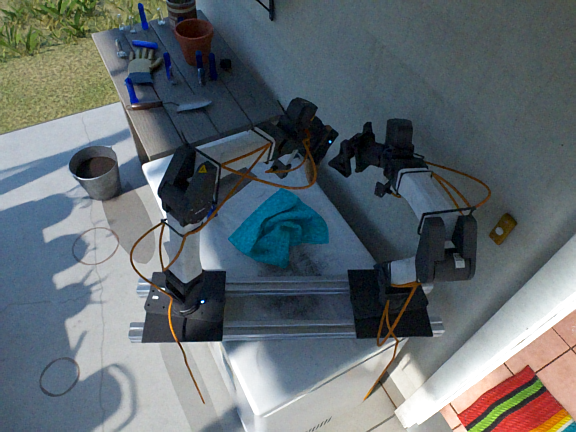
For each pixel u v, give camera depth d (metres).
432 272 0.770
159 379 1.857
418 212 0.853
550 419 1.817
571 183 0.749
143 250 2.242
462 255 0.773
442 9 0.861
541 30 0.701
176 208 0.818
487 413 1.821
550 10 0.679
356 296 1.135
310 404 1.228
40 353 1.899
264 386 1.042
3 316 1.992
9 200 2.398
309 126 1.082
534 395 1.874
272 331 1.084
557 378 1.932
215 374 1.881
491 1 0.762
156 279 1.150
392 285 0.980
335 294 1.192
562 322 2.099
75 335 1.955
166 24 2.047
